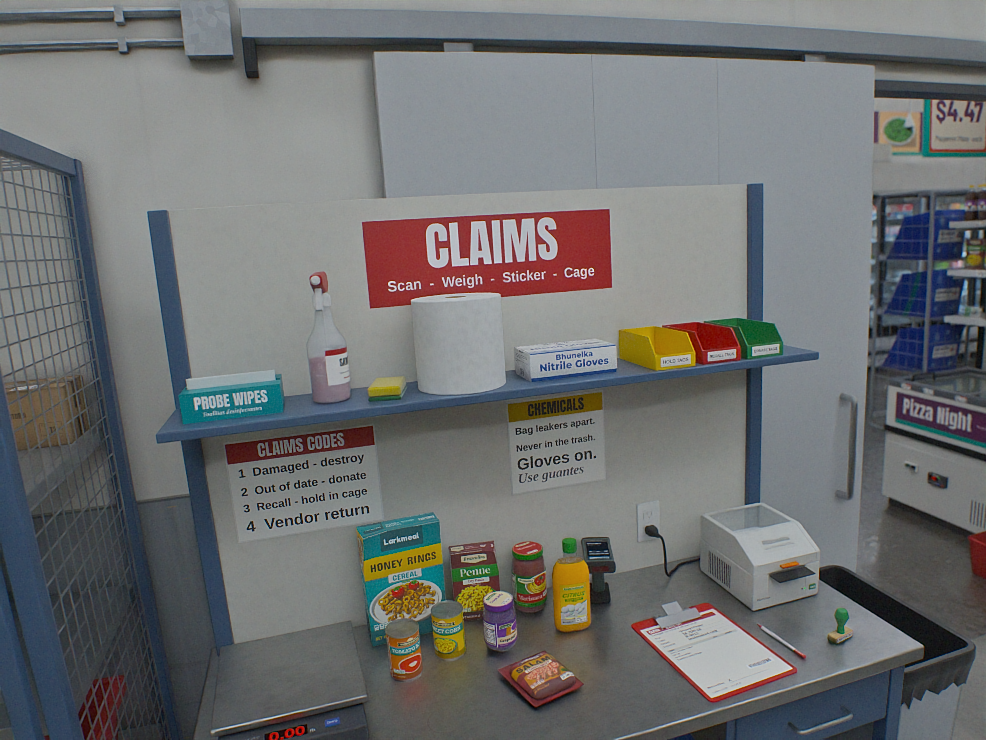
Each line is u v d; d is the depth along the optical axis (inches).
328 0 66.04
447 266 63.14
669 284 69.92
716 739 55.18
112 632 61.14
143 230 64.87
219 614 61.74
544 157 72.21
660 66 74.15
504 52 71.72
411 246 61.90
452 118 68.85
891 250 178.13
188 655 72.90
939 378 165.79
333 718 50.39
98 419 66.50
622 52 75.35
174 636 72.13
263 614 63.71
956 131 157.28
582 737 49.59
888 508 166.98
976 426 142.21
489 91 69.43
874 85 85.09
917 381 163.90
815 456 89.24
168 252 55.59
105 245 64.14
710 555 70.93
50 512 66.59
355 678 53.81
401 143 67.86
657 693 53.90
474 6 70.05
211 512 60.36
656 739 50.10
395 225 61.19
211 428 50.64
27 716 42.57
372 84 68.56
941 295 168.69
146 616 69.23
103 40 60.47
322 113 67.70
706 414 73.80
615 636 62.22
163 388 67.78
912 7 85.23
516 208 64.07
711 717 51.26
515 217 64.17
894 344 180.80
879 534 153.48
